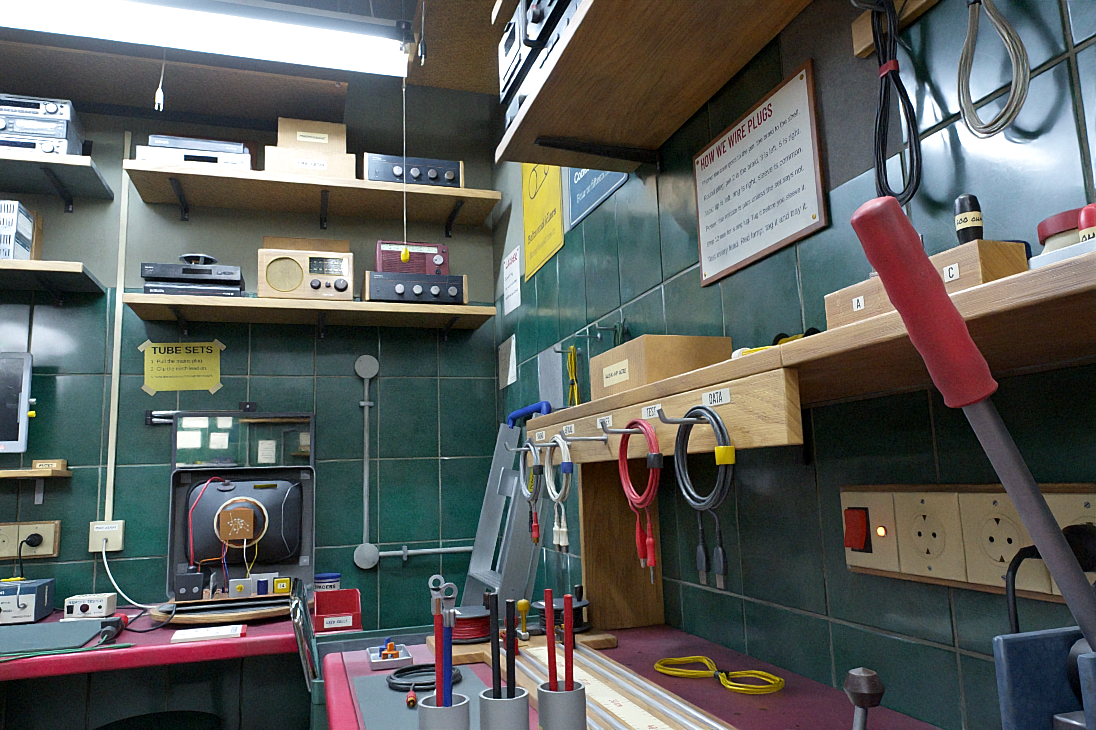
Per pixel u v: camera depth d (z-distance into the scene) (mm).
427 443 2534
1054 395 676
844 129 949
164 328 2343
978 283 487
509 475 2296
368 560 2381
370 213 2545
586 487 1377
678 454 769
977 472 752
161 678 2199
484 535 2255
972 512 715
